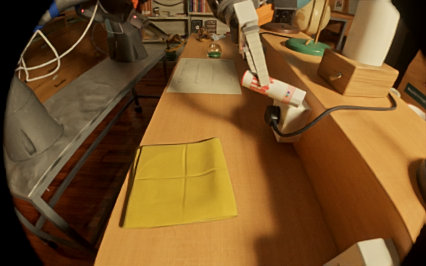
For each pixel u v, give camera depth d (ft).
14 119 1.580
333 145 0.908
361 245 0.516
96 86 3.116
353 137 0.803
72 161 4.471
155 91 7.397
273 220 0.942
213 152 1.200
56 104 2.650
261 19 1.106
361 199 0.702
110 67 3.796
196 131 1.456
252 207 0.994
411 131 0.872
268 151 1.324
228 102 1.816
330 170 0.927
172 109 1.676
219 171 1.082
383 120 0.931
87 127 2.304
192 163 1.172
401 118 0.965
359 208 0.709
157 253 0.796
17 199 3.455
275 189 1.086
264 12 1.081
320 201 1.003
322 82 1.249
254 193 1.060
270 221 0.938
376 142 0.784
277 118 1.207
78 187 3.922
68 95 2.865
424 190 0.554
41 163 1.772
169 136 1.397
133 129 5.545
